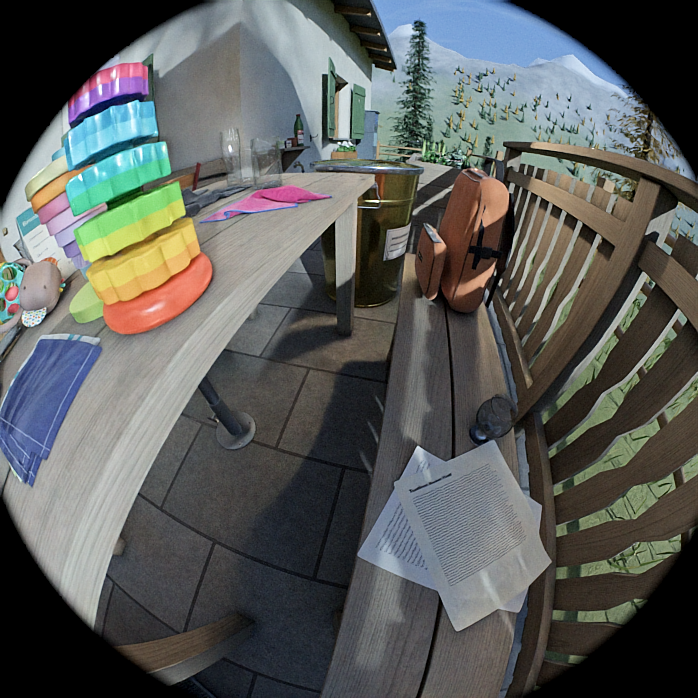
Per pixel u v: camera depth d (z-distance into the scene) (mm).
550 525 460
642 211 249
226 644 268
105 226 110
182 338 177
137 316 160
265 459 830
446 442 435
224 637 279
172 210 159
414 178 971
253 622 424
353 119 2947
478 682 124
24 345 161
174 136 1171
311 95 1741
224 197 572
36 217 179
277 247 292
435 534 320
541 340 796
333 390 1053
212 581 503
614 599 150
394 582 270
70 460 92
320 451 866
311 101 1794
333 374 1112
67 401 119
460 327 662
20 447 72
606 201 403
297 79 1407
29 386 108
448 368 560
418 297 752
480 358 584
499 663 143
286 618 458
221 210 452
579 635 158
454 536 315
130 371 150
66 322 195
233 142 1235
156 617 347
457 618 218
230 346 1210
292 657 362
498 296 1204
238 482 759
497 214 474
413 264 907
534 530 307
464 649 178
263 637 400
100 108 60
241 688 236
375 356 1192
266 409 975
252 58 847
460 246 575
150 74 633
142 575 442
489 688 108
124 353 163
